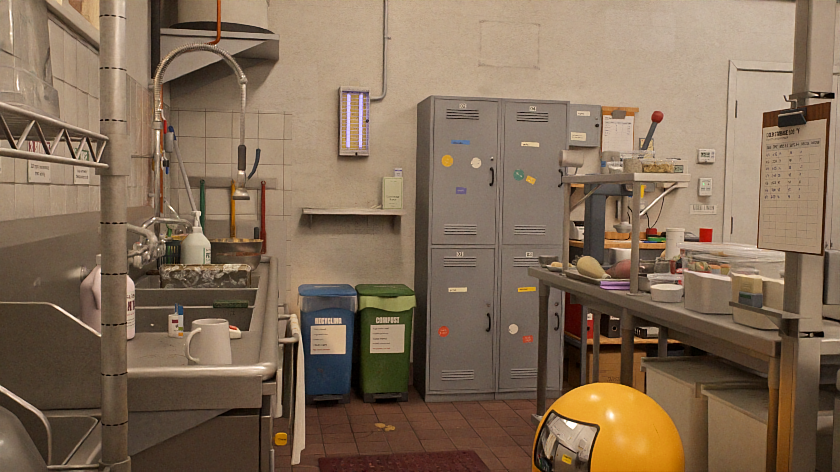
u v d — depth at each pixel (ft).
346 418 14.089
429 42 16.335
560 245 15.559
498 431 13.474
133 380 4.738
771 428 6.121
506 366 15.495
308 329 14.795
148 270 11.367
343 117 16.039
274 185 15.881
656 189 17.453
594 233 11.044
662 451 6.180
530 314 15.525
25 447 2.132
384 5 16.042
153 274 10.960
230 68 15.522
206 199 15.691
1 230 5.734
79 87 8.411
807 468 5.739
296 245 16.069
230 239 12.874
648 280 8.489
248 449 4.954
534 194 15.400
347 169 16.172
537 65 16.789
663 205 17.506
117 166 2.544
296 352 7.206
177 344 6.083
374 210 15.663
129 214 10.490
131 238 10.027
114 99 2.542
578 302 10.977
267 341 5.678
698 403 7.572
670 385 7.996
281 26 15.768
